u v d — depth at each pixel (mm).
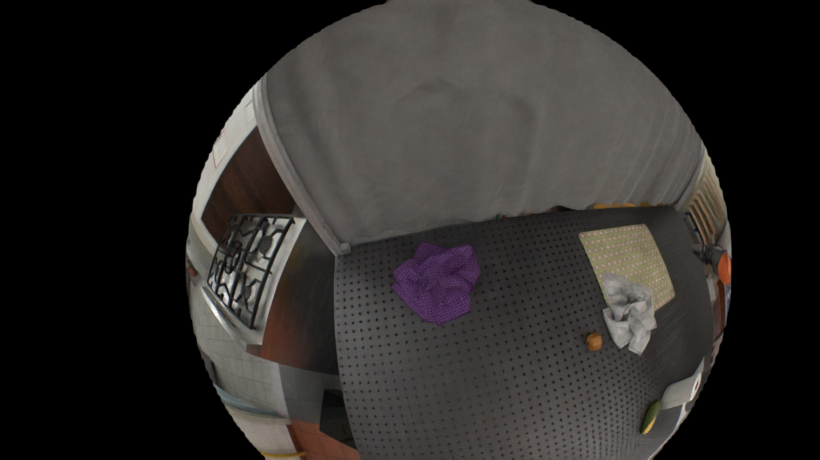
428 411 503
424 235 742
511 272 684
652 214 835
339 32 138
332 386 1272
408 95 361
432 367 560
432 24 204
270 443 574
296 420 1075
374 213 661
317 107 303
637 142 502
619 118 417
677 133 389
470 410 506
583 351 568
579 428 455
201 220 484
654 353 534
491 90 369
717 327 1058
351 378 533
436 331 604
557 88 369
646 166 623
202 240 530
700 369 400
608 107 392
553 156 563
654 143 483
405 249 718
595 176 646
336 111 342
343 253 704
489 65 309
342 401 1078
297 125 325
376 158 480
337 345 574
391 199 614
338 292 649
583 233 754
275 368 1262
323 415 1010
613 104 375
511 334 600
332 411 1035
